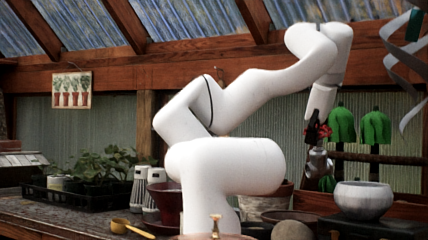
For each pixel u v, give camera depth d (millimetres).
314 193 1484
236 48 1916
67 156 2688
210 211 845
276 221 1344
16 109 2995
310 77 1182
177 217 1629
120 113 2428
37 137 2863
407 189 1590
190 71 2060
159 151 2213
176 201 1600
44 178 2204
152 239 1536
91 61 2455
